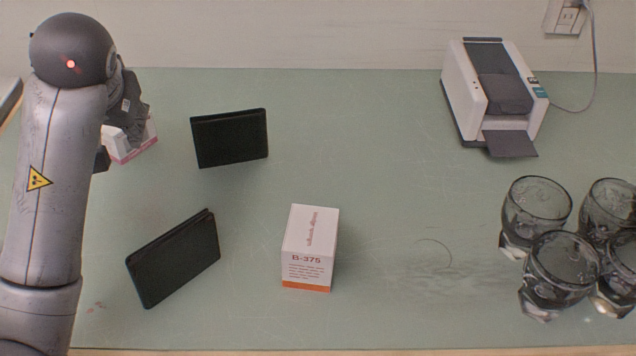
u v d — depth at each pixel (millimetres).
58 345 450
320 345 575
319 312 606
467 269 655
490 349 575
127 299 614
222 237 686
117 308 605
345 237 690
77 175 446
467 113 797
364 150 823
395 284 636
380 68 1018
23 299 429
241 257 663
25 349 437
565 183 774
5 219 702
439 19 945
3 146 816
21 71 1010
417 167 795
